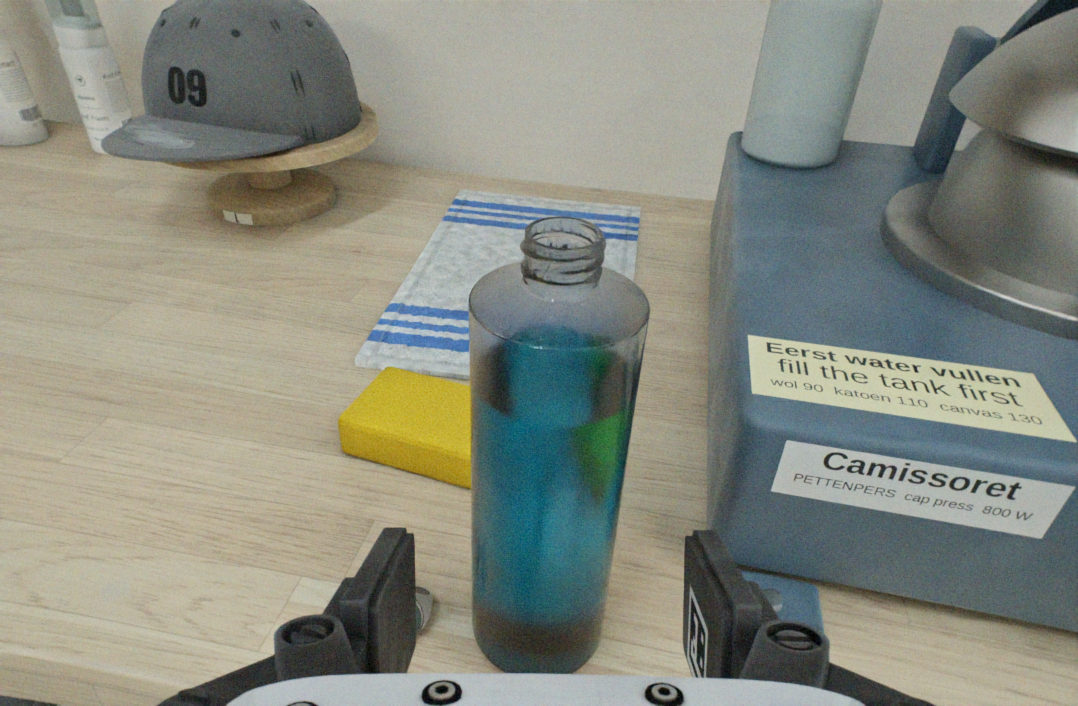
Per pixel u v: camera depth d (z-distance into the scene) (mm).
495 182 797
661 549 381
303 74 611
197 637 330
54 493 398
